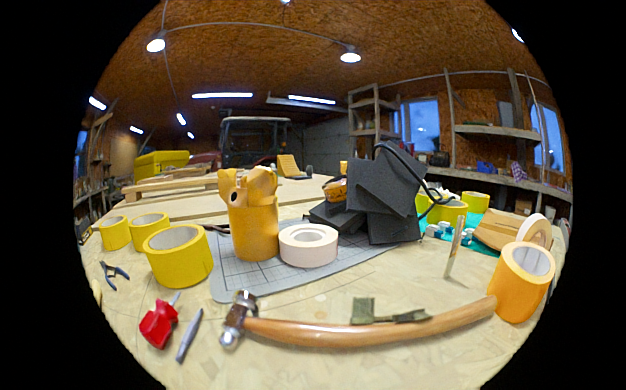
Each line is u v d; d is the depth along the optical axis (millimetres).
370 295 178
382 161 310
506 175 1543
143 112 2647
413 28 1232
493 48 855
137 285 125
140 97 1871
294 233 280
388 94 3724
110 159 2035
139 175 1687
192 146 8134
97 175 1421
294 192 694
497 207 1910
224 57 1818
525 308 54
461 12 604
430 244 281
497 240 232
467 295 142
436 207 345
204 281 183
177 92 2458
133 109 2174
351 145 3959
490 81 1698
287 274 215
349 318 147
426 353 89
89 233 136
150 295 122
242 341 110
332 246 243
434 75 2275
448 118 2928
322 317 148
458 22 798
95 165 1292
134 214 355
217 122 5975
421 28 1185
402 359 90
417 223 297
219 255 245
